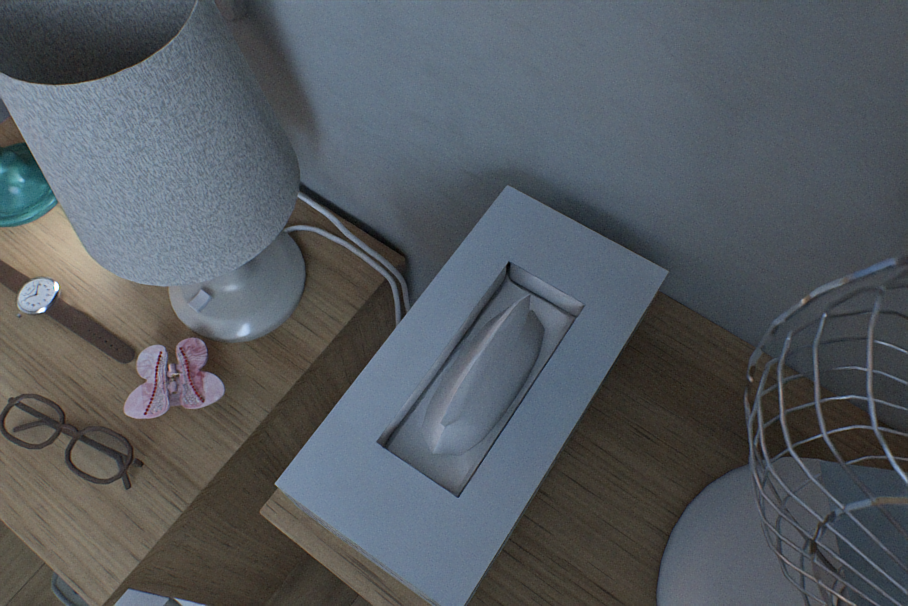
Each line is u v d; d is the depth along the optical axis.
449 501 0.359
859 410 0.444
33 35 0.439
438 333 0.401
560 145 0.434
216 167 0.437
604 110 0.389
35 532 0.566
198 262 0.482
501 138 0.466
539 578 0.400
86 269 0.676
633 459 0.430
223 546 0.702
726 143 0.354
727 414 0.443
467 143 0.494
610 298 0.410
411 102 0.498
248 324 0.630
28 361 0.633
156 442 0.600
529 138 0.448
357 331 0.693
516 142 0.459
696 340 0.466
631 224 0.450
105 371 0.629
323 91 0.562
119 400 0.617
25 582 1.072
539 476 0.364
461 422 0.375
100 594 0.545
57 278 0.672
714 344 0.465
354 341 0.701
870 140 0.303
